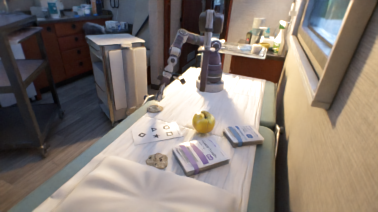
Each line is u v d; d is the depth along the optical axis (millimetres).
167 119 908
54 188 570
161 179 529
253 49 1472
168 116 931
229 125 896
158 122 883
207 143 733
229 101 1101
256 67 1855
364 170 306
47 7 2889
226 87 1268
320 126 534
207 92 1186
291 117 926
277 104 1556
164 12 2713
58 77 2844
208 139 753
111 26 3295
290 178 701
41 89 2739
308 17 1237
